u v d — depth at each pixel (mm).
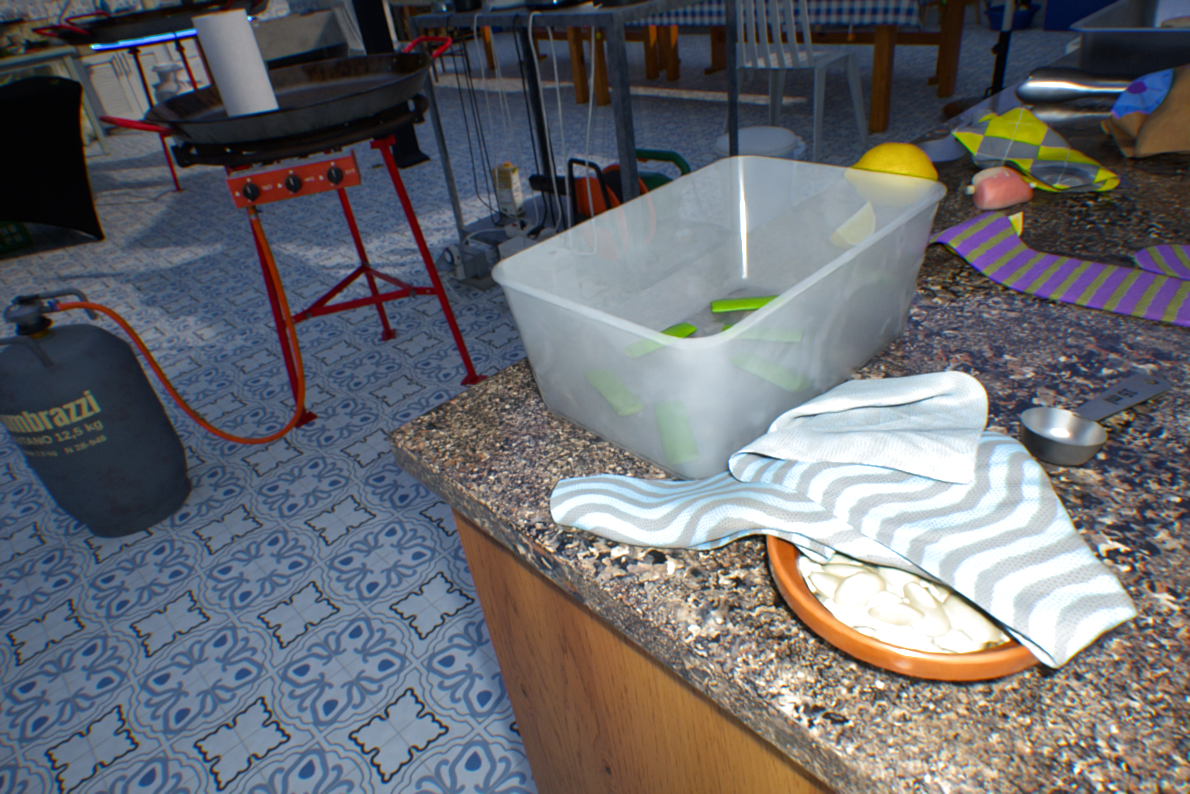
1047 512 312
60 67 6138
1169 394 442
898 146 706
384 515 1778
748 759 379
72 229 3856
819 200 775
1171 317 503
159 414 1831
